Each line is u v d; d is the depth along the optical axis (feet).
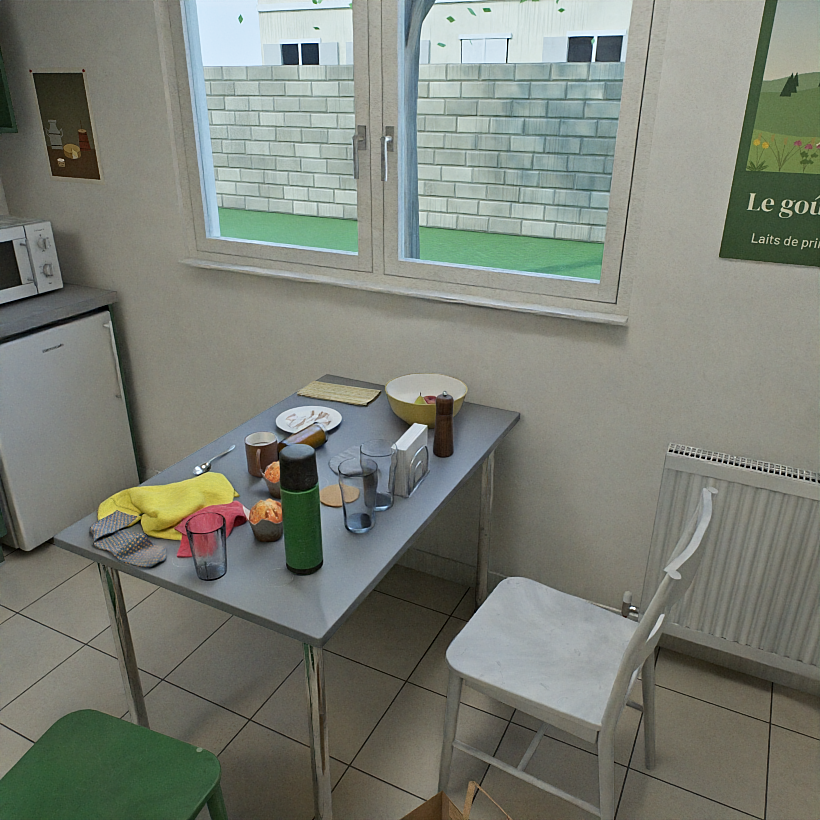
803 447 6.174
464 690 6.977
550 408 7.132
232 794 5.940
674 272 6.128
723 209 5.780
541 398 7.137
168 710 6.736
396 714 6.706
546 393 7.092
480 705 6.808
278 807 5.834
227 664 7.276
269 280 8.146
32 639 7.592
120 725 4.766
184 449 9.902
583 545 7.543
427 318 7.392
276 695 6.908
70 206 9.167
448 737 5.585
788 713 6.738
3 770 6.138
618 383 6.717
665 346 6.392
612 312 6.563
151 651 7.439
